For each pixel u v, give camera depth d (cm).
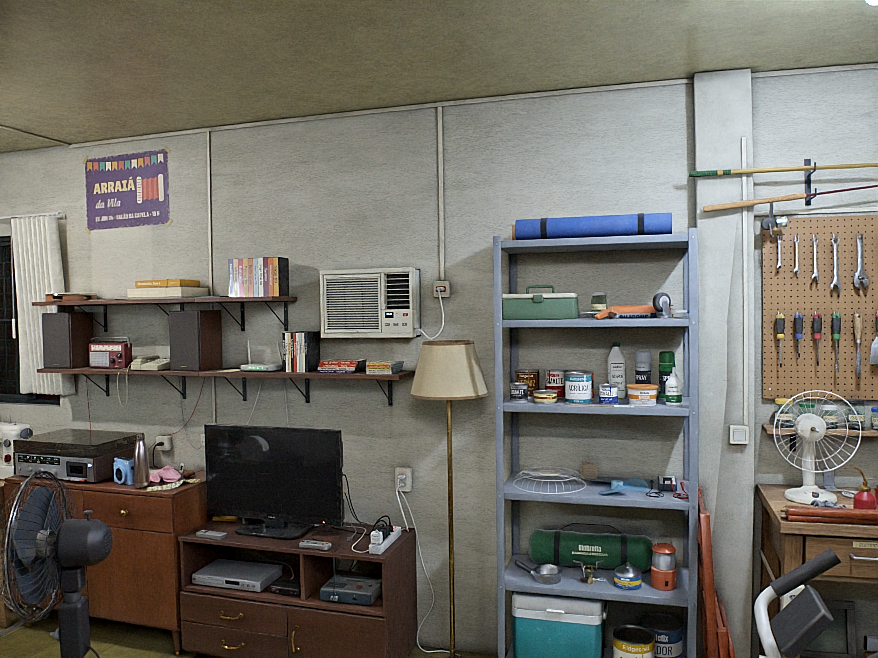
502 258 314.2
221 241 356.2
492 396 317.5
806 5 215.2
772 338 280.4
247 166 350.5
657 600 264.5
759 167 281.8
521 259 311.7
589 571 277.8
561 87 300.3
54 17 215.3
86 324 373.0
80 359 368.3
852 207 272.1
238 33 234.2
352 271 322.1
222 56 255.5
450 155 319.7
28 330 386.7
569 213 304.9
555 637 279.1
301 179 342.0
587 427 305.5
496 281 278.7
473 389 288.9
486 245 316.1
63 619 170.6
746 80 275.2
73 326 363.5
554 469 310.2
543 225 272.7
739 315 279.0
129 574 322.5
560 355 308.0
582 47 252.8
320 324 341.4
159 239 367.4
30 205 392.9
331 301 328.0
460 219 319.2
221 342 352.8
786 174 278.9
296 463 315.4
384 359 332.2
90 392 384.0
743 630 281.8
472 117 316.1
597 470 297.9
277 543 305.0
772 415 283.3
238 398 356.2
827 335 274.4
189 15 218.2
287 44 245.4
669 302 267.2
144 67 264.4
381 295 318.3
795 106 277.0
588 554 291.3
